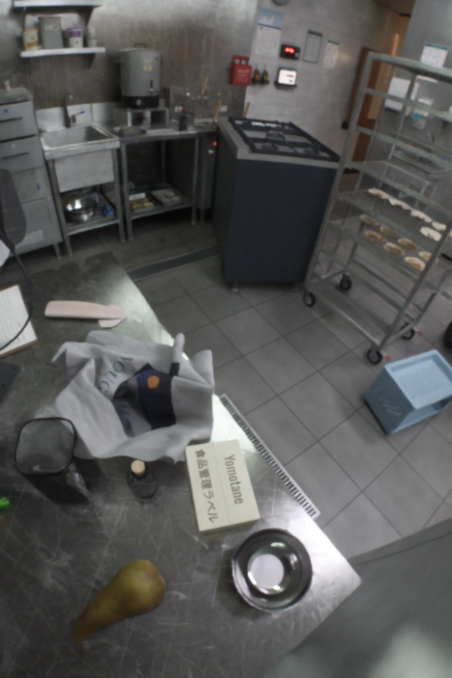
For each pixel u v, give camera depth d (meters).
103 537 0.376
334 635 0.371
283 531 0.373
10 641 0.269
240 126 1.904
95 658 0.276
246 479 0.382
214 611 0.330
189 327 1.860
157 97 2.081
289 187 1.620
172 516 0.407
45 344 0.590
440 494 1.270
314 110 3.370
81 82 1.990
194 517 0.381
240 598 0.343
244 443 0.496
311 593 0.351
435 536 0.439
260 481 0.455
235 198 1.631
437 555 0.363
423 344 1.970
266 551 0.384
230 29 2.271
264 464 0.474
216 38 2.274
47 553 0.349
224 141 1.976
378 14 2.819
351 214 3.328
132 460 0.457
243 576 0.356
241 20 2.254
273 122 2.023
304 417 1.516
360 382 1.698
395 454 1.406
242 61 2.496
